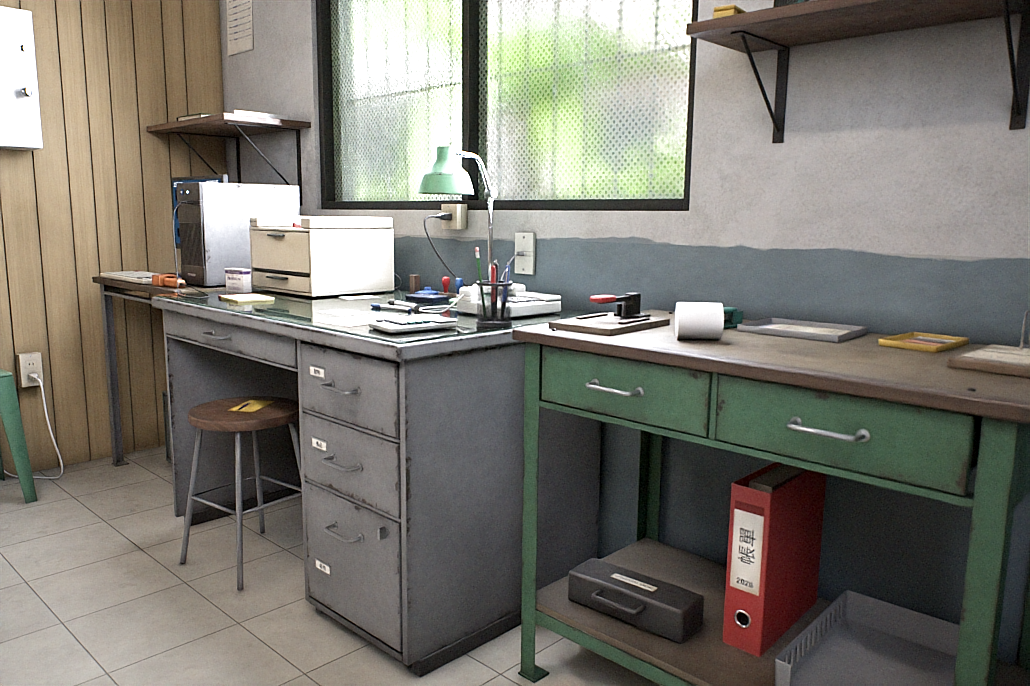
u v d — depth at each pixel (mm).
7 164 2809
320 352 1758
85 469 3021
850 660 1439
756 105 1697
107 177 3053
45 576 2134
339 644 1813
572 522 2014
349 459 1722
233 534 2426
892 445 1103
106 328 2977
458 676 1692
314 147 2905
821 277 1638
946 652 1464
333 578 1823
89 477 2931
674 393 1347
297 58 2920
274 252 2406
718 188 1781
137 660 1739
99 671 1696
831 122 1591
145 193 3161
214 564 2218
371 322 1691
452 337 1631
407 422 1579
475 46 2337
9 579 2114
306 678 1679
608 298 1578
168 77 3172
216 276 2572
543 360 1552
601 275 2039
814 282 1650
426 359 1595
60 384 3020
